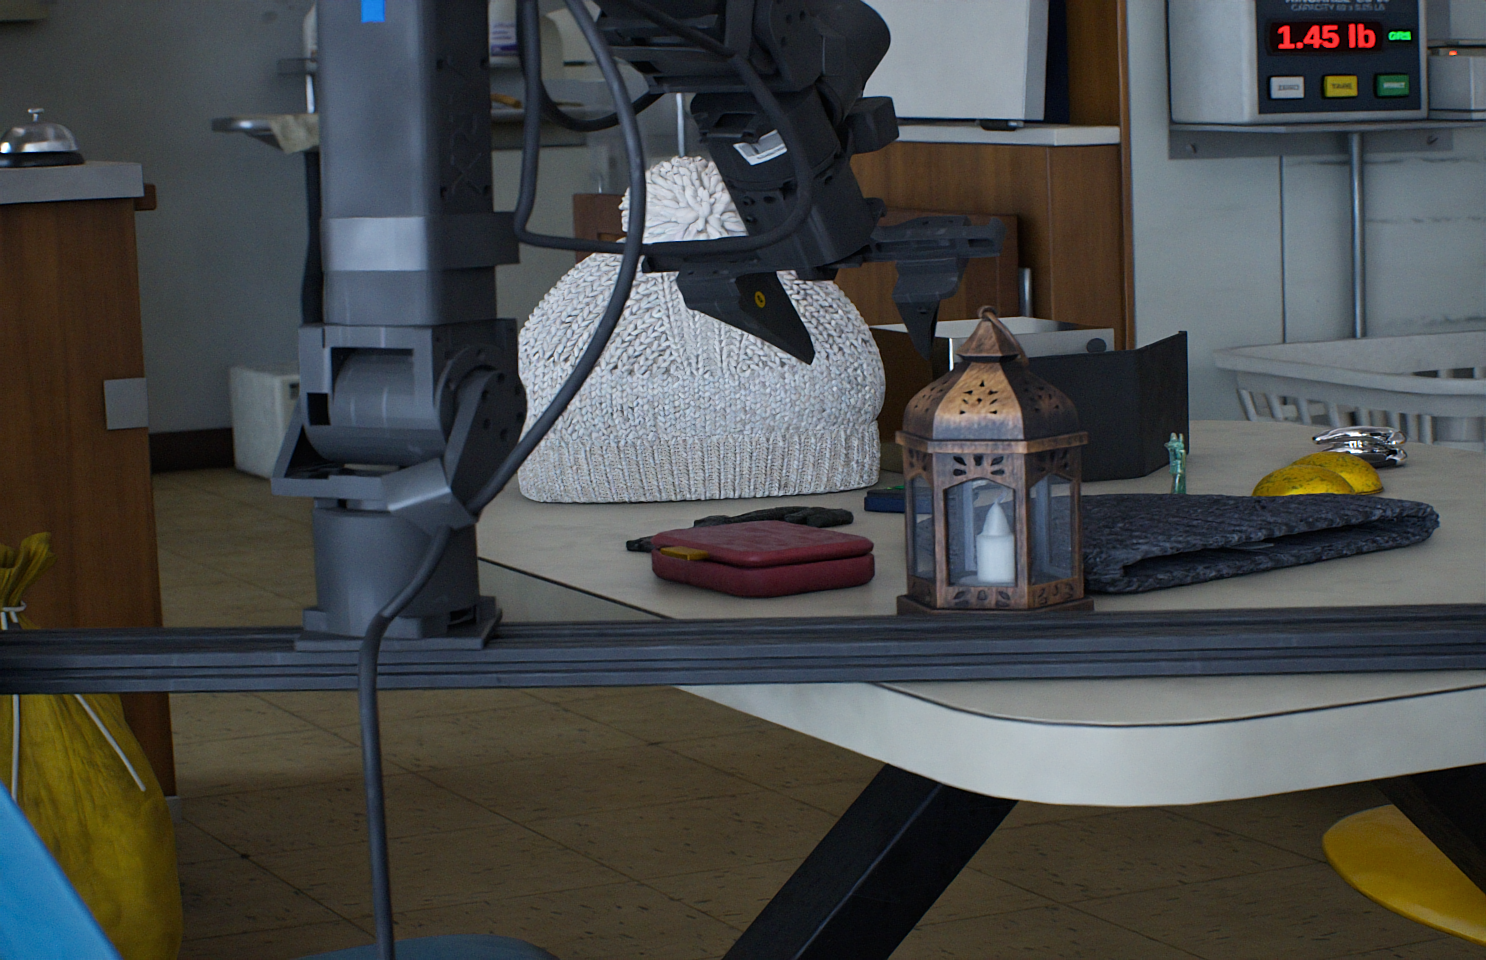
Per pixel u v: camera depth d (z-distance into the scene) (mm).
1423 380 3350
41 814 2811
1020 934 3164
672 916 3265
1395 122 3651
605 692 4420
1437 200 3901
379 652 1272
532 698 4390
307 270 6678
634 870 3454
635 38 1464
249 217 6908
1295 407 3757
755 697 1365
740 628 1305
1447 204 3908
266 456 6692
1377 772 1220
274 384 6595
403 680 1274
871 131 1603
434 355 1260
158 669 1280
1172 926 3176
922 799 1580
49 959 1250
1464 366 3862
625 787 3846
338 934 3222
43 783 2822
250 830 3669
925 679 1267
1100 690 1244
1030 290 3720
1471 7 3880
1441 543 1578
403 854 3545
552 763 3986
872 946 1577
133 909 2840
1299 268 3829
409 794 3834
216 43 6816
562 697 4392
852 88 1540
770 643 1267
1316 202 3825
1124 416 1829
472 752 4059
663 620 1322
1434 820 1741
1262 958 3053
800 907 1586
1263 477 1721
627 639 1281
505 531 1694
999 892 3325
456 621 1282
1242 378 3663
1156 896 3291
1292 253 3822
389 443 1279
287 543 5841
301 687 1276
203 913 3311
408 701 4388
